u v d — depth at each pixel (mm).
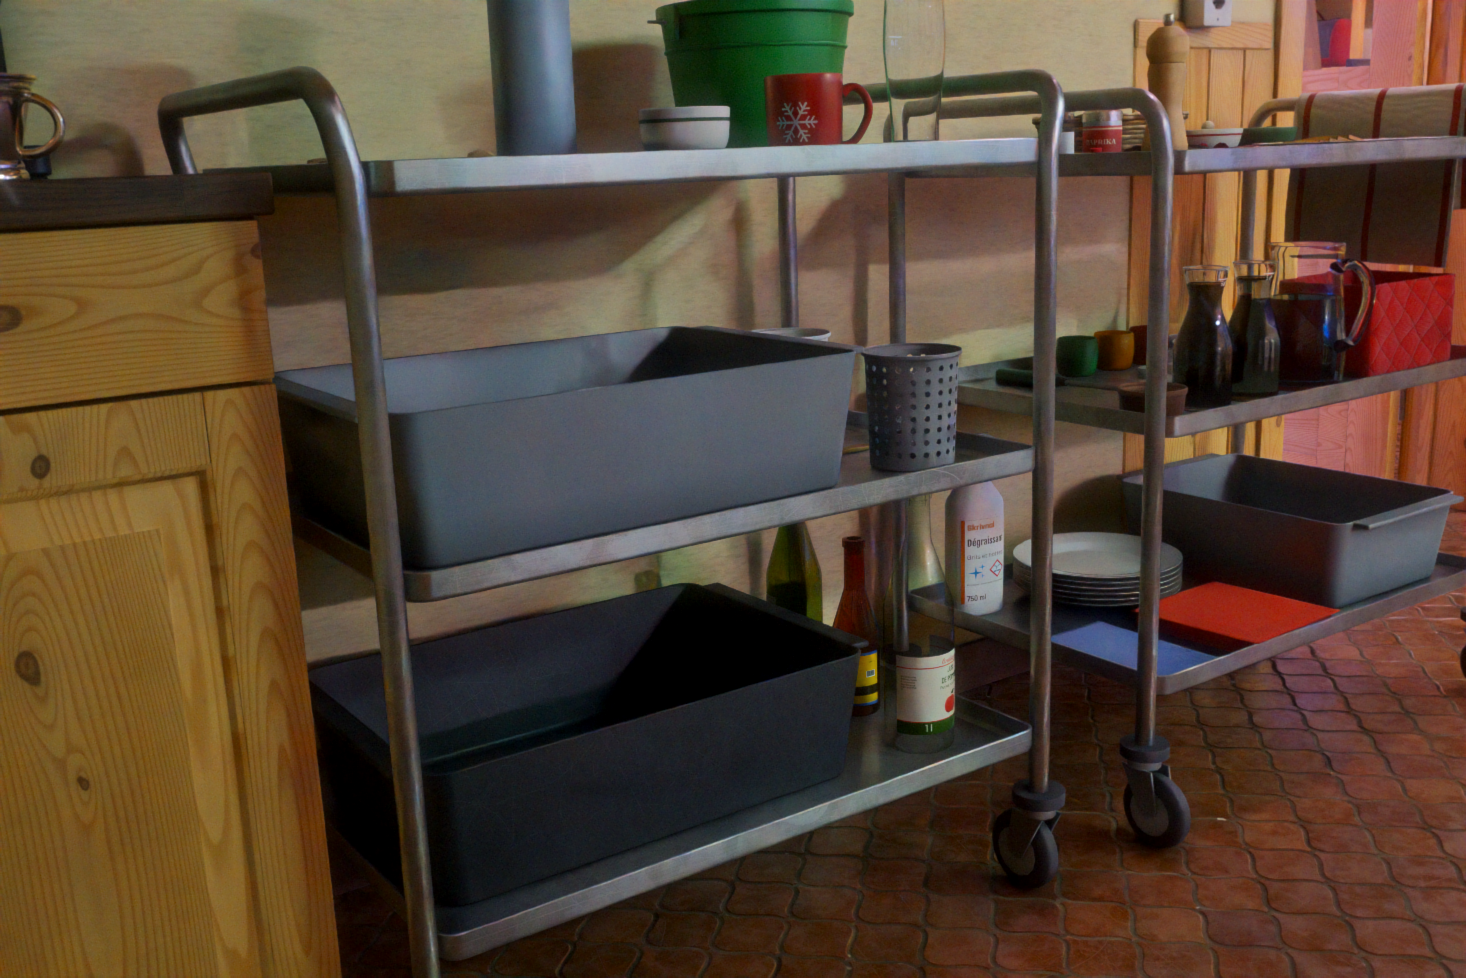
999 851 1793
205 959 1241
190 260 1135
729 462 1465
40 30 1470
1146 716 1838
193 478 1173
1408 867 1792
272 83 1157
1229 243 2628
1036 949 1641
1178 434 1772
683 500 1444
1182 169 1696
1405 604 2150
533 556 1266
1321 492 2455
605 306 1904
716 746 1513
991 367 2260
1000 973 1597
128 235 1106
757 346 1682
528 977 1626
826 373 1507
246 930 1265
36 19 1466
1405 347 2172
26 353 1079
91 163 1518
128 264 1109
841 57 1692
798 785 1601
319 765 1713
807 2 1613
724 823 1538
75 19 1486
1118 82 2394
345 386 1583
